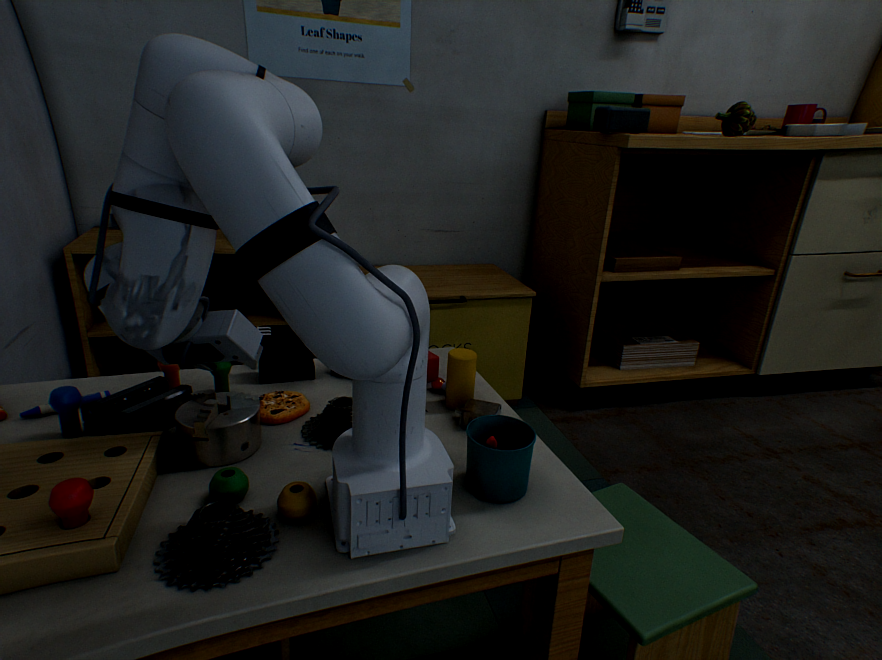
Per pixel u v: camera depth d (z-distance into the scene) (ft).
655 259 6.288
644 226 7.786
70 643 1.650
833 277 6.750
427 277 6.422
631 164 7.415
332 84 6.160
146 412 2.536
